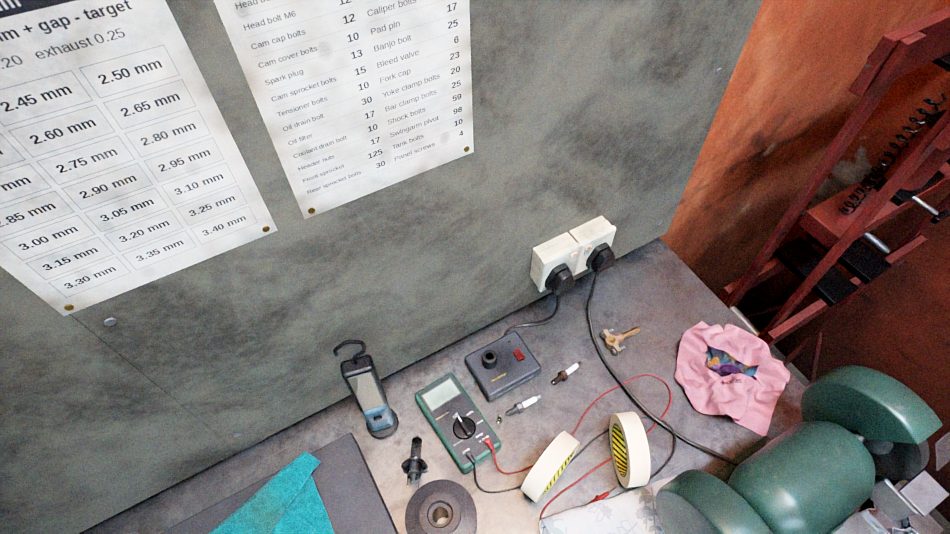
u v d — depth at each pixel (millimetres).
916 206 1371
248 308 653
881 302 1569
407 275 775
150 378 652
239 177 516
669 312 1076
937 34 778
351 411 957
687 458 911
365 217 646
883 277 1531
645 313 1075
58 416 619
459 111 602
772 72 987
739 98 993
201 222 530
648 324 1061
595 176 845
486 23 536
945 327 1435
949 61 845
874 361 1674
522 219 826
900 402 730
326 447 871
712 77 816
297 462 843
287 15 432
